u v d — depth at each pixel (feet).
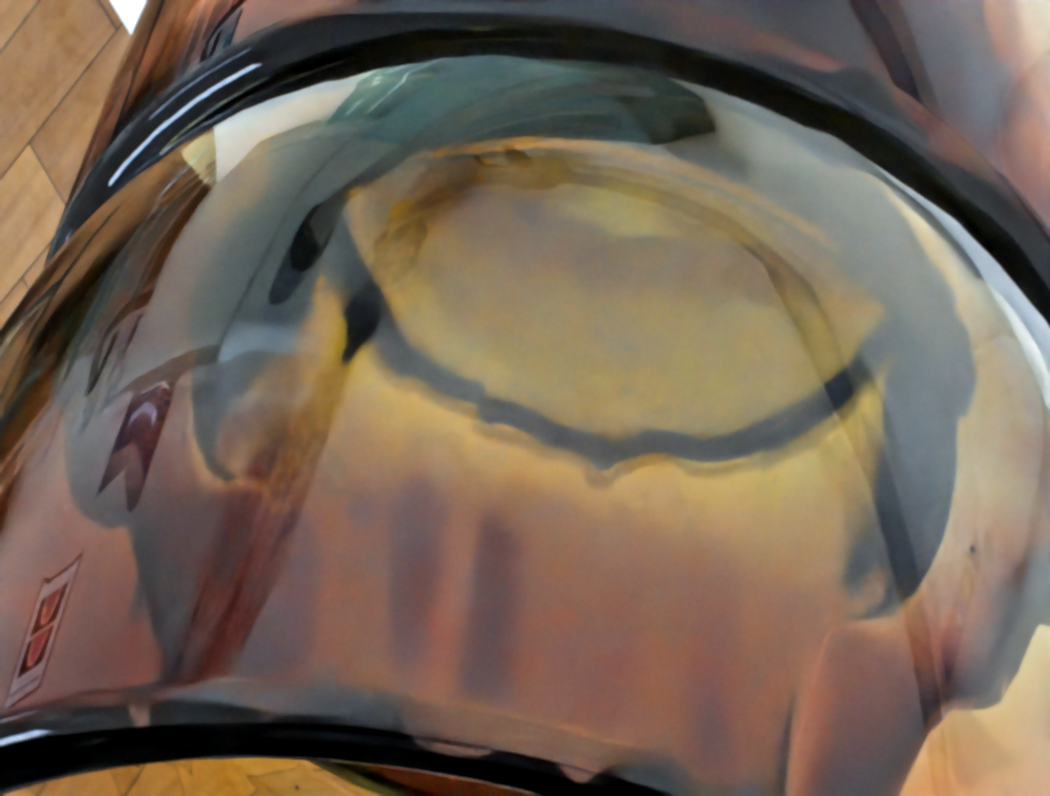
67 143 6.466
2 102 6.594
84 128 6.421
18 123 6.567
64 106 6.455
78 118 6.429
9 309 6.683
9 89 6.571
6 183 6.625
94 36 6.355
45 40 6.465
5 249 6.662
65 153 6.475
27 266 6.619
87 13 6.360
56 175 6.506
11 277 6.662
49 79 6.475
